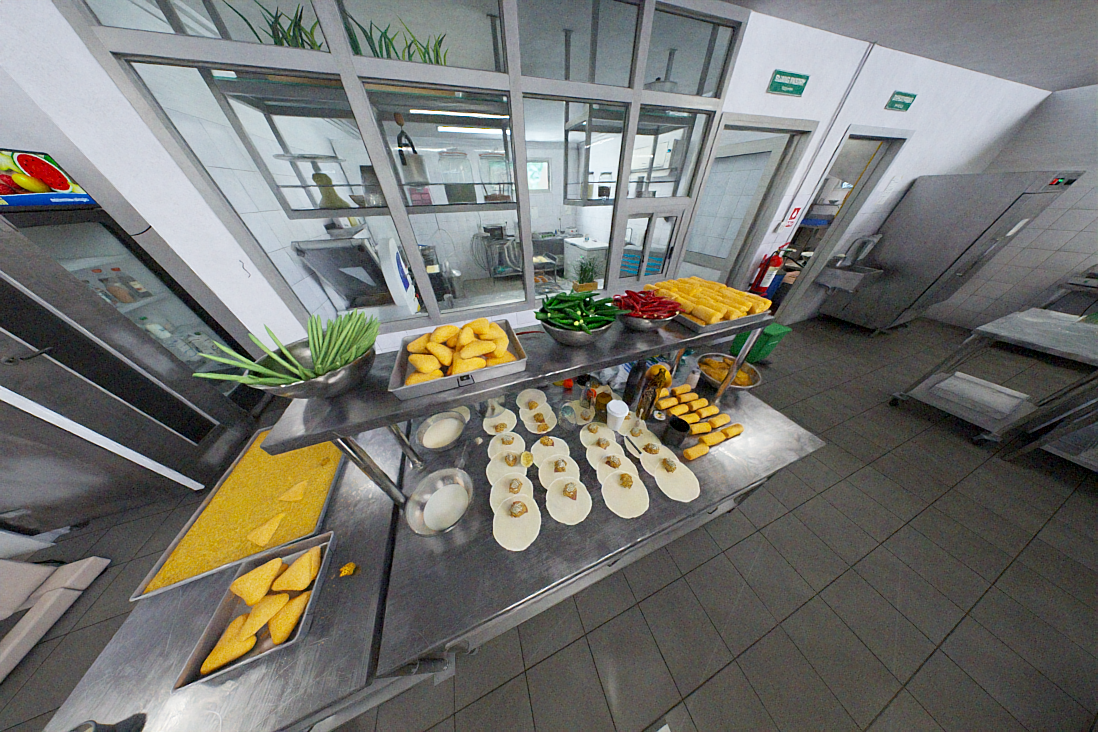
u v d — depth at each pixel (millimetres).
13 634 1058
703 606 1157
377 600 604
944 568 1254
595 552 687
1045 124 2626
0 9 684
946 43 1624
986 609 1131
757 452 935
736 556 1311
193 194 985
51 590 1170
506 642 1076
